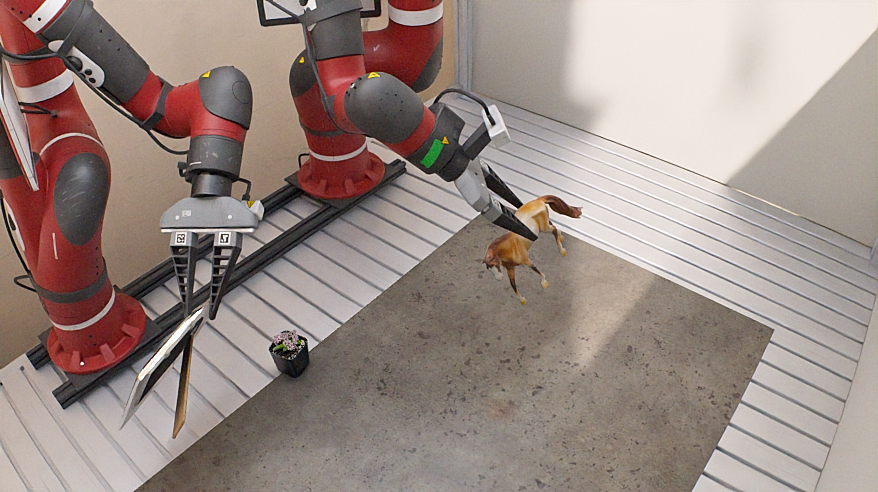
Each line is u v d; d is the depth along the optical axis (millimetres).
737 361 1103
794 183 1407
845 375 1054
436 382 1100
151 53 1460
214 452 990
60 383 1094
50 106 1014
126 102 949
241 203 918
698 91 1464
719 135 1485
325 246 1394
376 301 1258
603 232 1406
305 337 1189
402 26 1186
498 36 1777
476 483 944
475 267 1328
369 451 994
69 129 1003
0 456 957
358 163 1474
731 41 1342
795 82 1285
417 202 1510
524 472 956
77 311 1024
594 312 1217
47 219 931
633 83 1574
